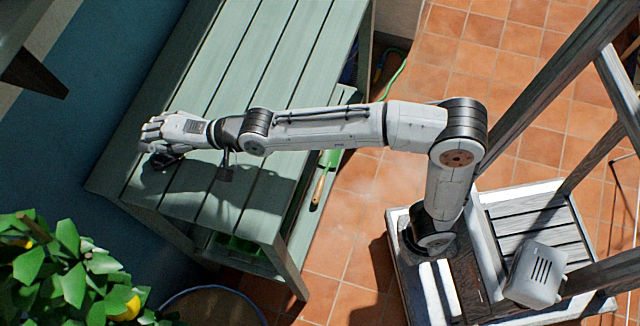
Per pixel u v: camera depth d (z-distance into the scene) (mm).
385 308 1568
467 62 1946
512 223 1330
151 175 854
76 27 741
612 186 1741
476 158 675
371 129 662
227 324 1237
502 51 1968
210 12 996
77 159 823
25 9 500
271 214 827
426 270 1439
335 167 1404
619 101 722
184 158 867
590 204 1713
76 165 825
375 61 1945
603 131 1828
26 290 566
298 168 861
